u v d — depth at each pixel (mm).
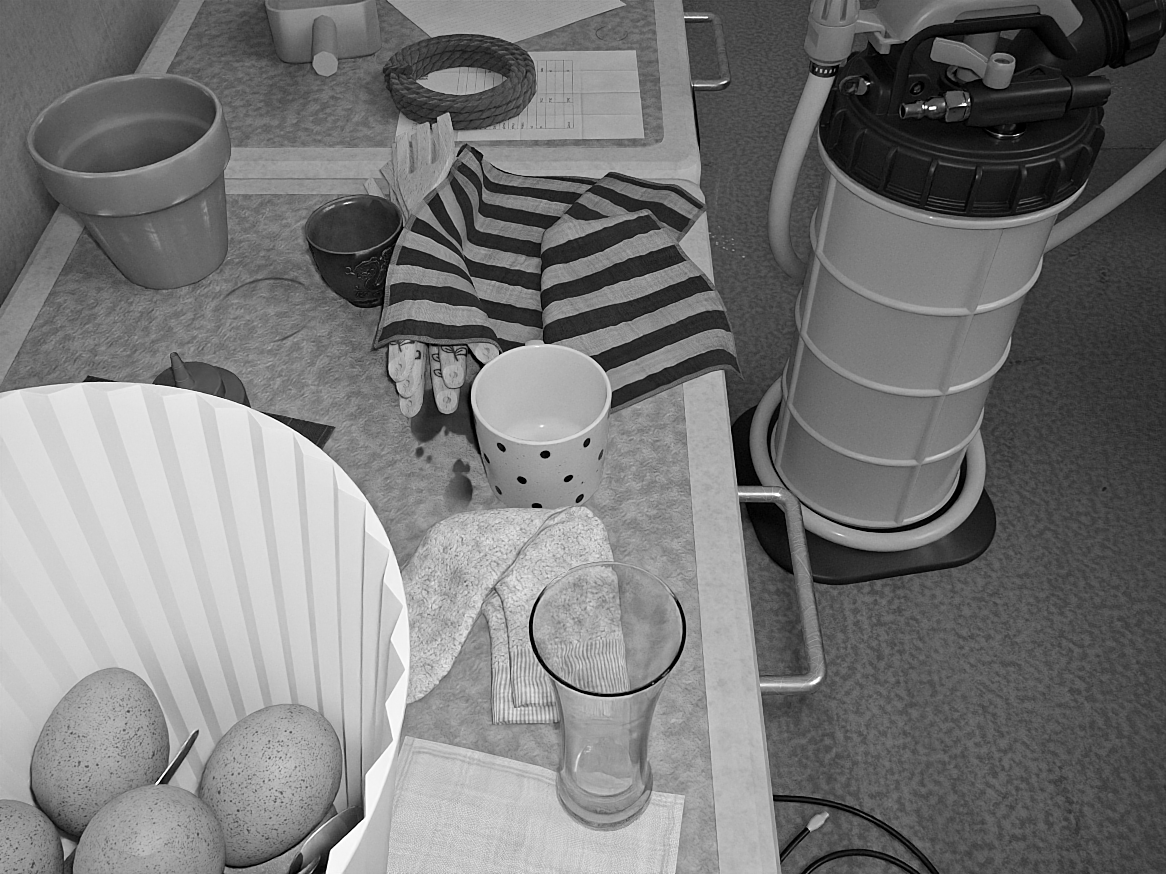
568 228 896
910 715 1296
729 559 695
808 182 2043
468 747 606
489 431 668
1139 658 1347
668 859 562
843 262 1173
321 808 481
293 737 475
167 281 867
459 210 890
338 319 852
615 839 570
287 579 465
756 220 1963
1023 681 1326
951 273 1109
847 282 1176
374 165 1002
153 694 512
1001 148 1013
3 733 503
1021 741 1273
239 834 468
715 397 794
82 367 816
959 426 1306
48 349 830
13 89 1099
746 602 676
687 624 660
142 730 494
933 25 990
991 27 1002
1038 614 1392
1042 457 1573
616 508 722
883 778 1243
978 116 1001
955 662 1345
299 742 475
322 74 1011
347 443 763
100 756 481
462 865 561
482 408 711
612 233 902
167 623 514
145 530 475
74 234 930
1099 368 1698
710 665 642
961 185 1027
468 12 1197
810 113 1069
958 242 1080
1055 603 1403
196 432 440
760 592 1417
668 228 927
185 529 475
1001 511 1506
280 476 429
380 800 347
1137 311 1789
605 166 999
